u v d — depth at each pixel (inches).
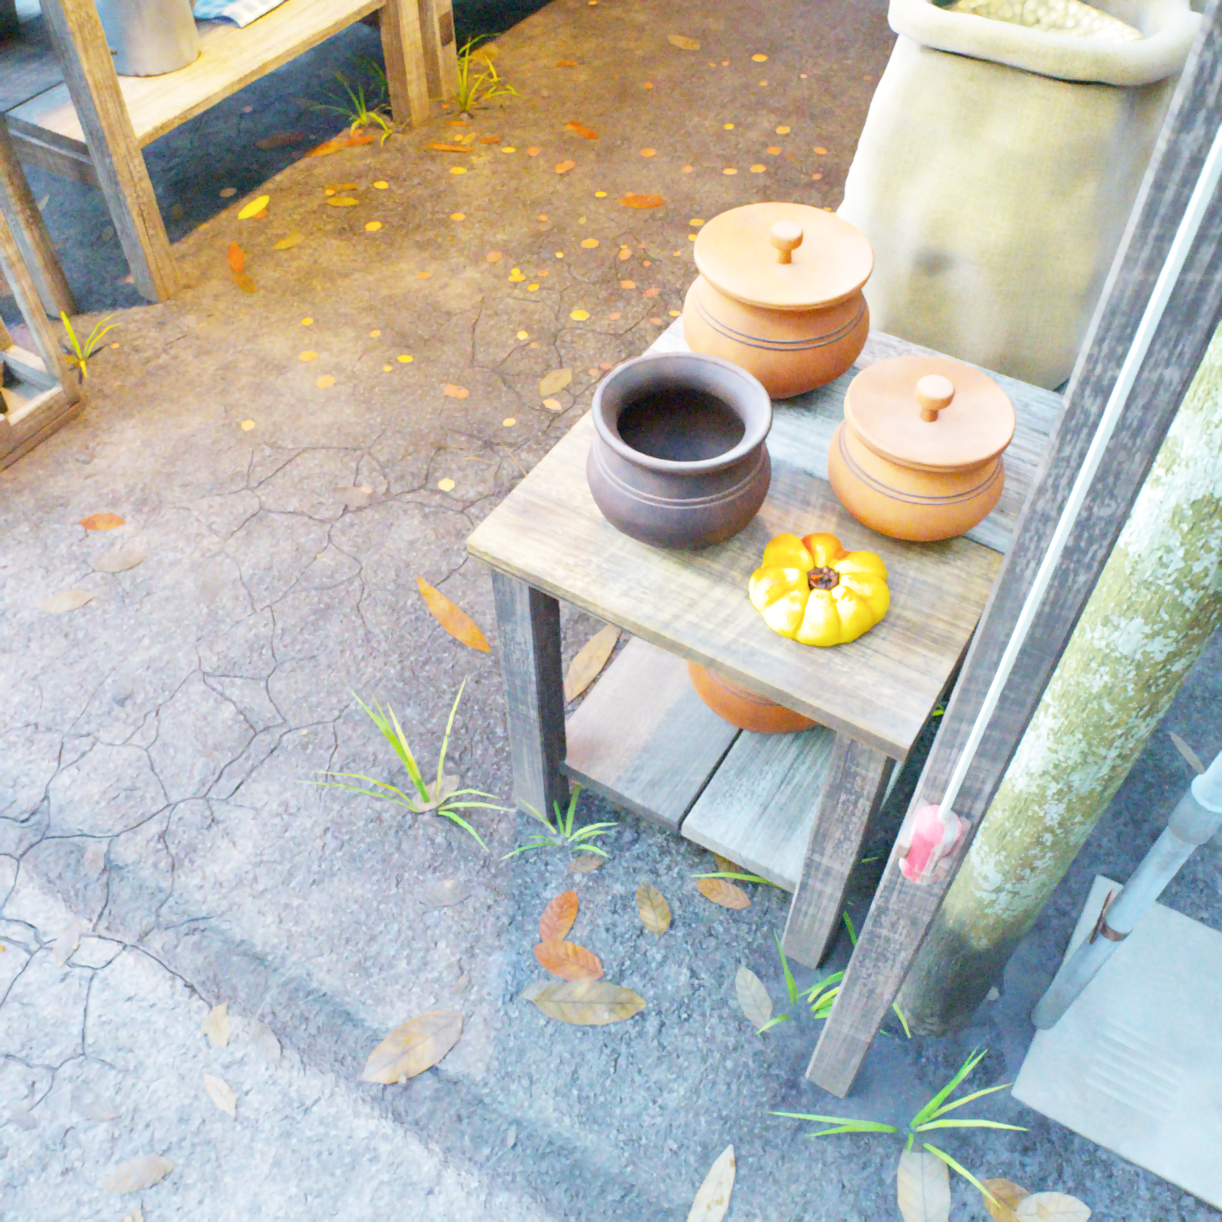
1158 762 54.19
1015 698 24.77
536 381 71.91
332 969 48.03
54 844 51.72
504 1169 43.06
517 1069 45.42
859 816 38.53
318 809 52.85
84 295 78.04
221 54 78.30
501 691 57.00
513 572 39.39
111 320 76.23
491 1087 44.98
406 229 82.73
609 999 47.11
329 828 52.23
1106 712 29.02
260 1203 42.30
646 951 48.49
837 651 36.52
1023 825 33.75
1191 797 33.26
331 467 67.13
